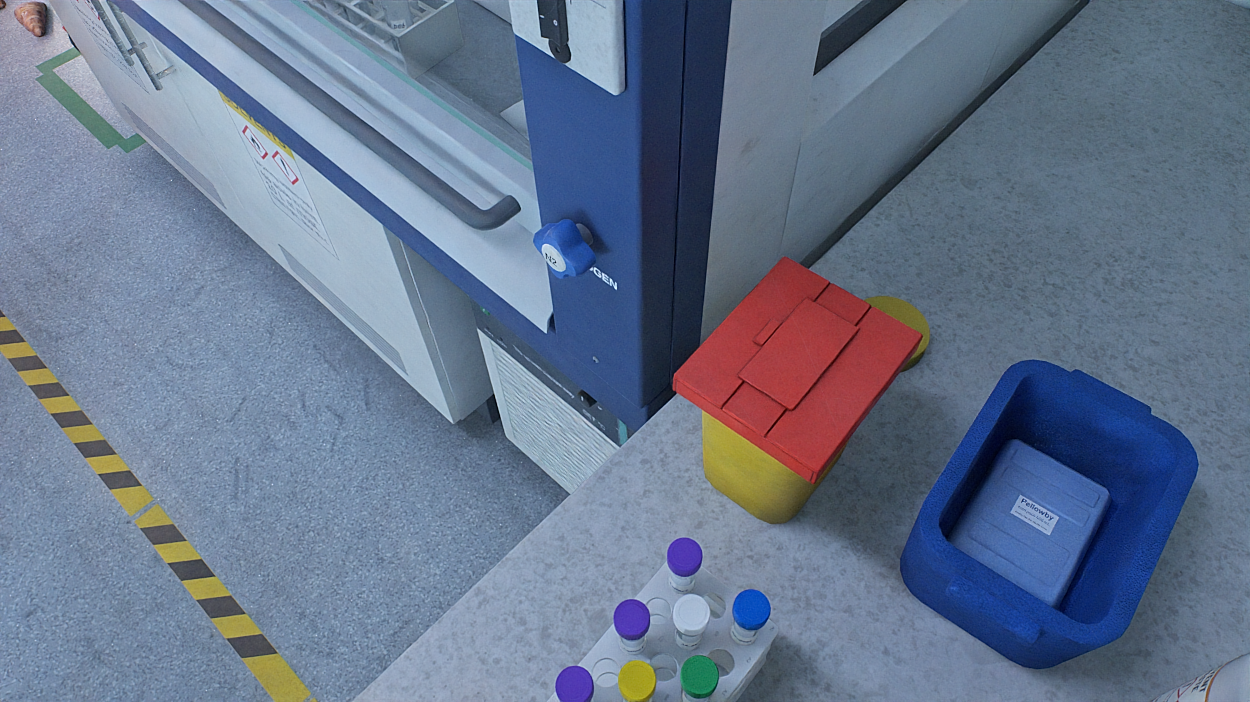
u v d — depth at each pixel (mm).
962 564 580
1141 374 769
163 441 1783
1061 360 779
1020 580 633
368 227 1260
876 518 700
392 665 646
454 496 1699
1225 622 648
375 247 1299
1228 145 923
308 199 1396
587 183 605
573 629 657
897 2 801
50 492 1726
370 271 1403
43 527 1684
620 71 490
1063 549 643
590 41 485
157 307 1977
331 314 1954
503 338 1329
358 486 1716
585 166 592
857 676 633
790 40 598
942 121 973
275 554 1642
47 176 2220
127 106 2019
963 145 932
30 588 1617
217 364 1886
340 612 1578
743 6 529
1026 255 847
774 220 768
